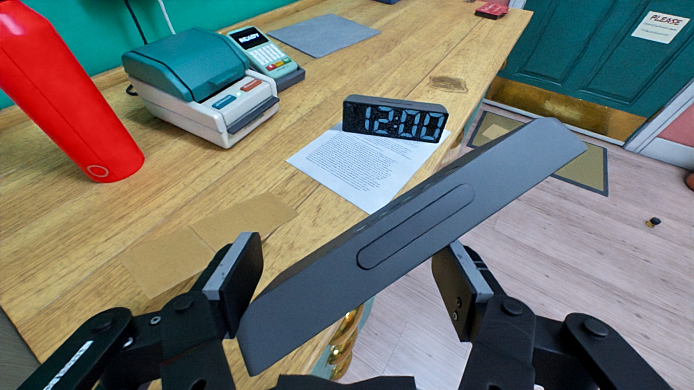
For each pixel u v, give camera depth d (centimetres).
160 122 47.8
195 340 6.8
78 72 30.5
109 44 53.6
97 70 53.8
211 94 45.7
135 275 18.6
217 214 24.8
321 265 10.2
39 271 29.8
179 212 35.4
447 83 59.6
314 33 74.9
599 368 6.3
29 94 28.0
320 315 10.0
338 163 42.1
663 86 139.0
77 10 48.0
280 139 45.6
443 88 58.1
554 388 7.5
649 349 93.0
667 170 152.0
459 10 92.9
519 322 7.4
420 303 101.1
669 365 90.1
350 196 37.8
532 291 105.1
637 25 131.5
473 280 9.0
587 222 127.3
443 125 43.0
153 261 19.7
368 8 91.8
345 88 57.1
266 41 56.7
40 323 26.5
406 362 88.7
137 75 41.1
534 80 167.8
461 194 10.7
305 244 32.9
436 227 10.6
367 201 37.3
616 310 101.3
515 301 8.0
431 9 92.8
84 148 33.7
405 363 88.5
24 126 46.1
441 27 81.9
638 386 5.9
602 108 158.0
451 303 10.1
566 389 7.4
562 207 132.8
